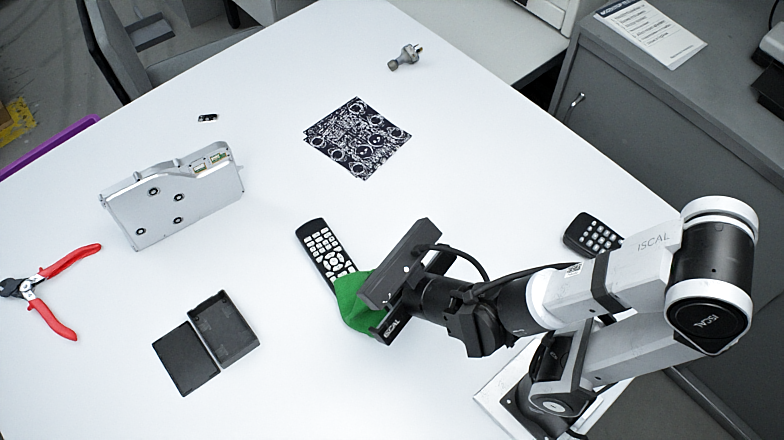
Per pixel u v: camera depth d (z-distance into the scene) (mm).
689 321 380
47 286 846
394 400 755
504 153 992
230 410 746
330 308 831
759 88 1043
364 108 1047
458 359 787
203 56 1761
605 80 1227
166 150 999
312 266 869
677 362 470
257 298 839
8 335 798
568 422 646
